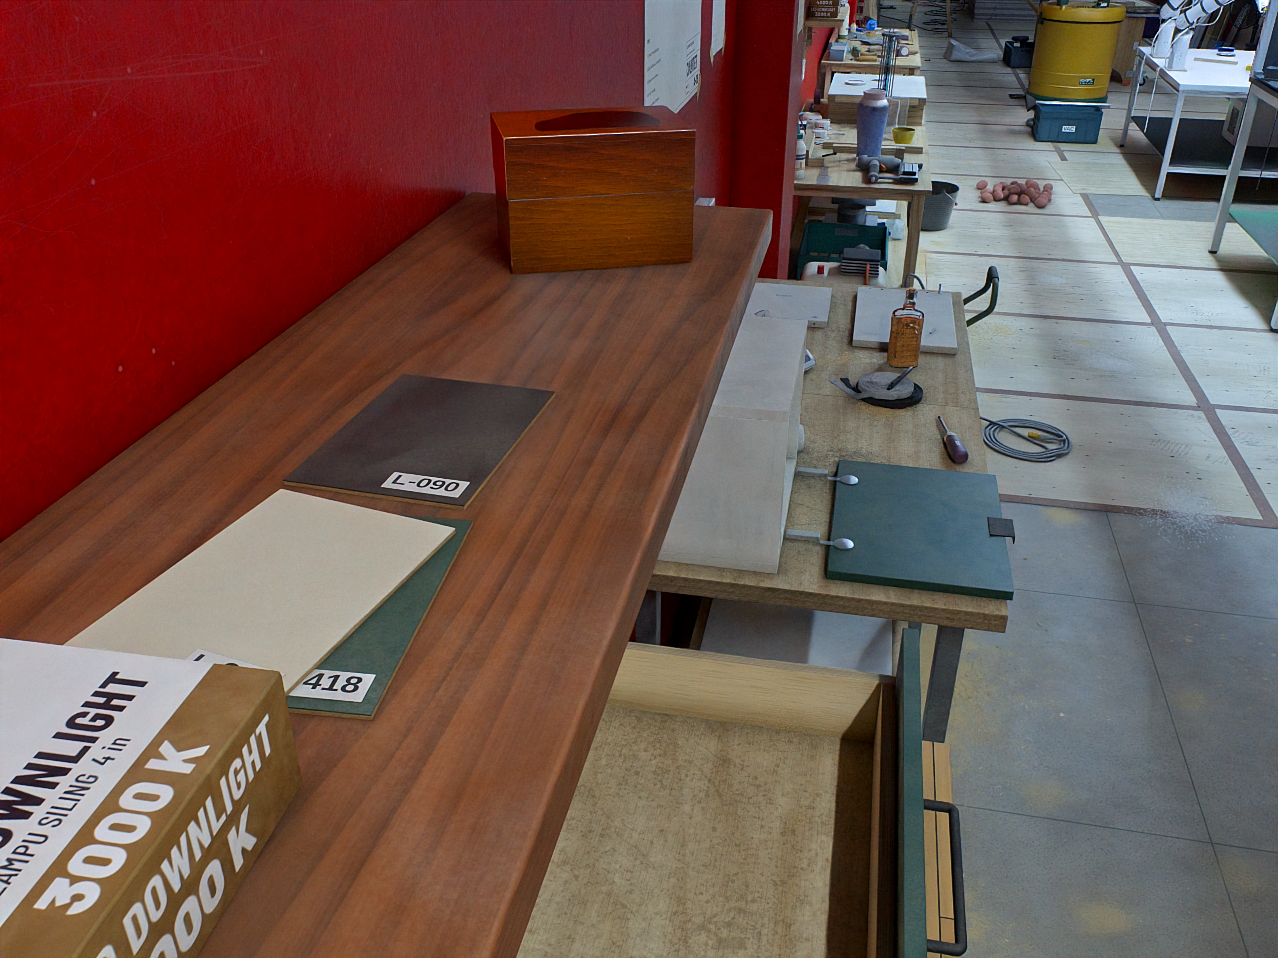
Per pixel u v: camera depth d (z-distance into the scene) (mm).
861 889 1071
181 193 627
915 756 1037
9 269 506
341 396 656
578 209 841
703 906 1053
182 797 305
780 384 1769
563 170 824
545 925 1034
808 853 1111
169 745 323
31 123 510
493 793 375
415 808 368
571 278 848
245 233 696
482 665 435
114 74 562
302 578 477
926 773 1284
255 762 342
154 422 624
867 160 4349
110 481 564
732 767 1217
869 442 2246
